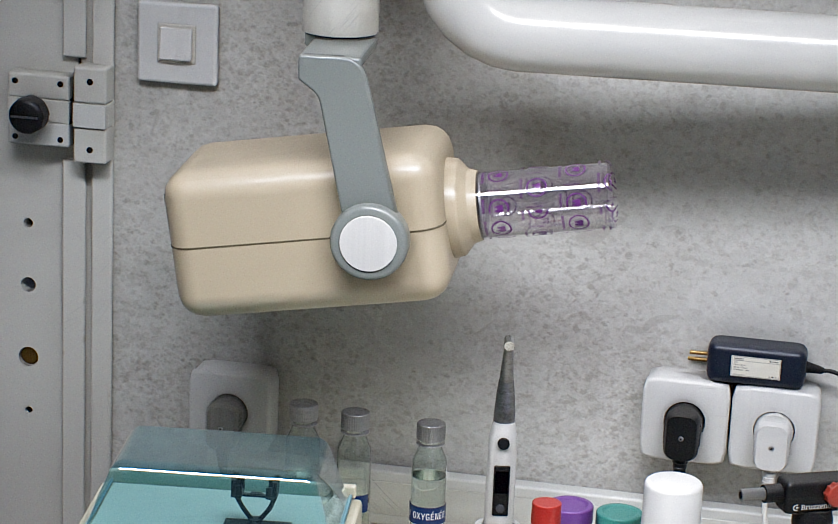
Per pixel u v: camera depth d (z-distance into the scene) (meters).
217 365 2.426
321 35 2.131
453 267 2.169
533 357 2.375
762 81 2.103
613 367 2.361
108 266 2.429
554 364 2.372
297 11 2.328
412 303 2.385
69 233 2.429
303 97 2.350
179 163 2.394
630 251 2.326
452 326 2.383
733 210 2.295
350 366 2.415
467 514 2.408
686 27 2.094
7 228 2.449
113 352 2.463
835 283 2.295
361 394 2.421
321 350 2.417
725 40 2.089
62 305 2.460
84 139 2.375
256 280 2.149
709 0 2.246
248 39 2.345
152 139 2.393
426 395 2.408
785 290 2.306
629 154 2.301
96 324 2.448
